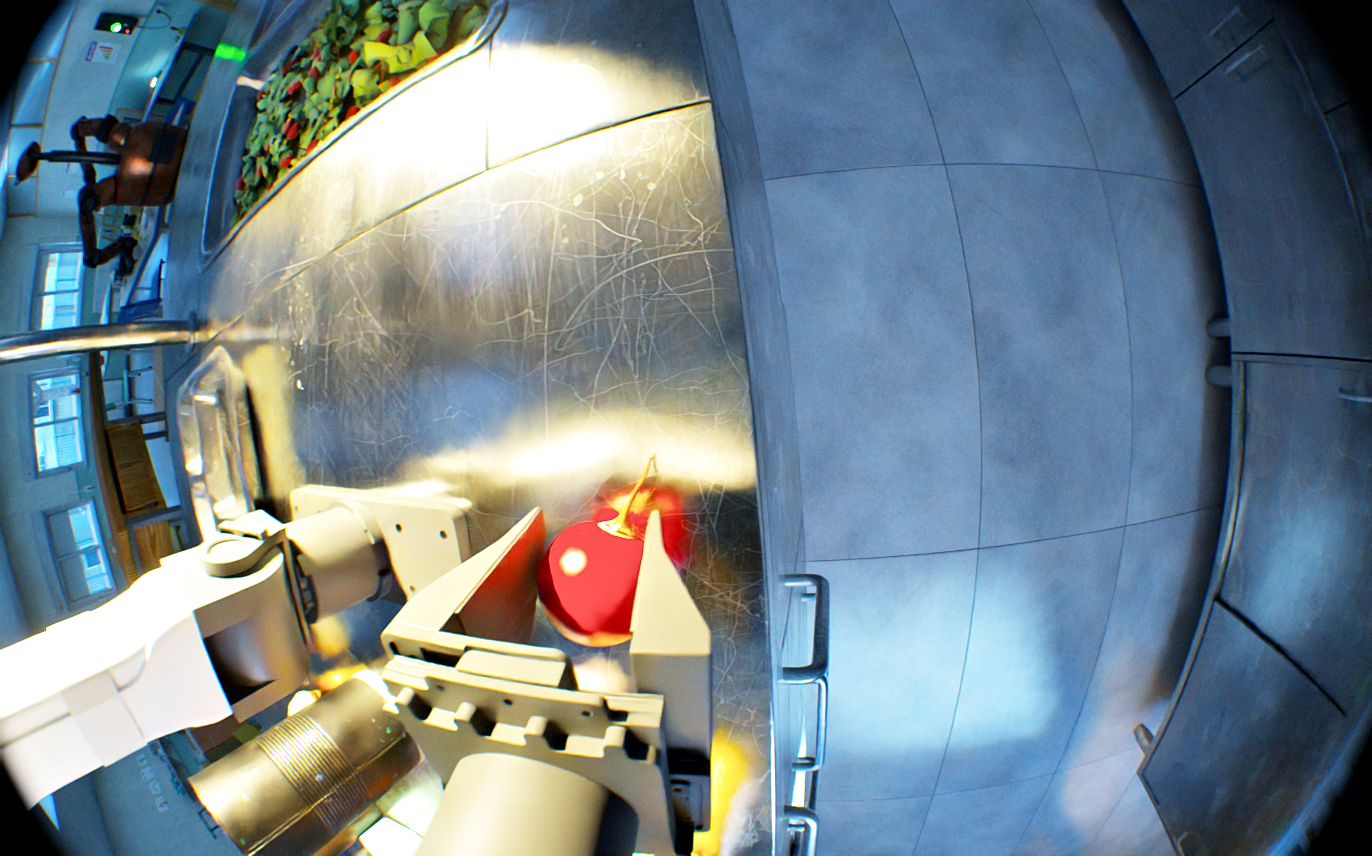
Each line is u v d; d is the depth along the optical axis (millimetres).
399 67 253
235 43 323
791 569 559
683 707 116
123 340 257
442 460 237
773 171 965
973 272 873
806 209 959
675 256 187
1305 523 293
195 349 359
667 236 186
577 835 81
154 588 105
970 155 826
